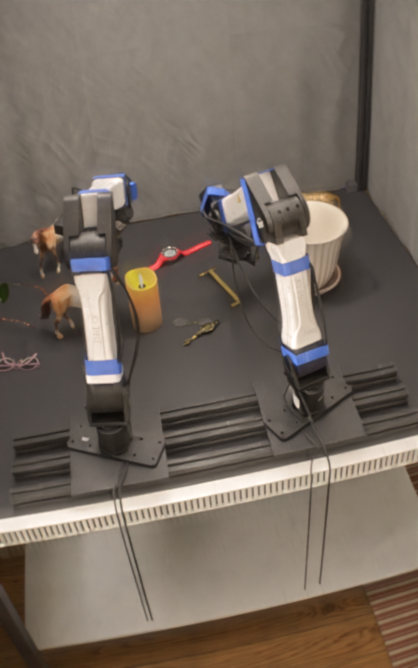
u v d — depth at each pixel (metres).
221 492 1.280
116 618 1.747
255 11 1.698
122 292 1.761
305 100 1.878
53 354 1.602
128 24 1.659
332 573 1.802
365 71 1.817
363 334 1.573
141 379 1.518
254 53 1.769
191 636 1.933
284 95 1.862
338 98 1.888
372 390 1.440
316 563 1.830
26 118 1.754
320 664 1.834
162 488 1.293
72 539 1.944
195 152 1.915
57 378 1.540
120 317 1.686
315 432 1.291
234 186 2.007
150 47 1.708
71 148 1.837
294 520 1.942
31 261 1.905
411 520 1.902
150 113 1.819
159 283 1.778
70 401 1.483
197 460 1.304
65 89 1.732
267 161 1.983
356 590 2.001
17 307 1.750
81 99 1.756
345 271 1.758
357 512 1.942
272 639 1.907
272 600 1.758
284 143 1.954
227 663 1.861
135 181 1.939
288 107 1.885
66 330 1.665
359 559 1.826
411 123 1.632
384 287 1.697
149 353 1.580
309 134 1.948
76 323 1.682
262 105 1.870
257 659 1.864
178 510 1.291
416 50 1.515
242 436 1.361
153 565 1.865
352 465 1.315
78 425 1.364
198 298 1.718
